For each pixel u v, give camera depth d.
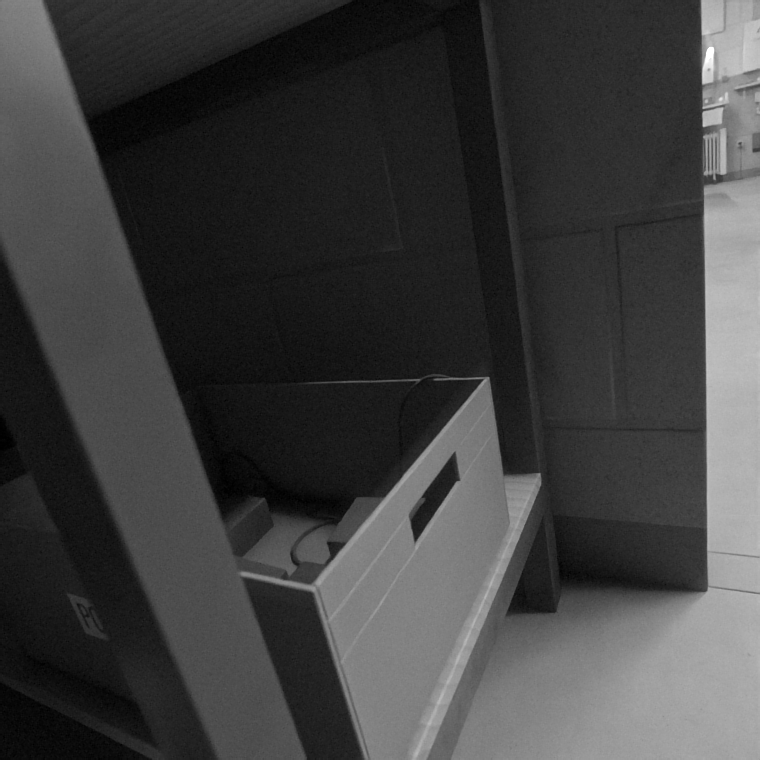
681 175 0.546
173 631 0.188
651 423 0.657
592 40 0.538
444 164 0.651
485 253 0.583
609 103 0.551
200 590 0.199
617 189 0.577
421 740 0.360
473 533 0.465
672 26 0.505
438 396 0.539
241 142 0.769
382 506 0.330
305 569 0.452
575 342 0.660
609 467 0.701
